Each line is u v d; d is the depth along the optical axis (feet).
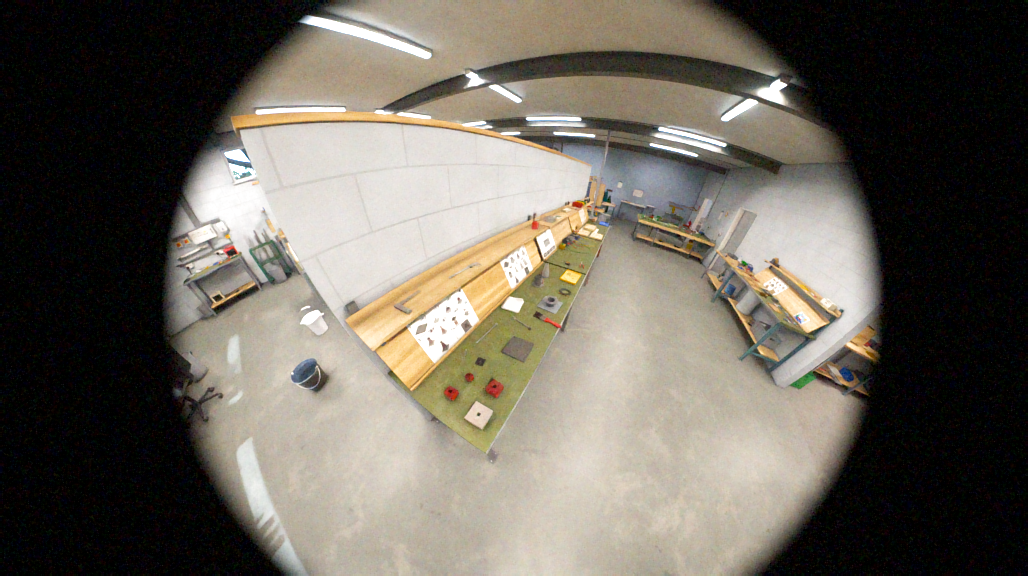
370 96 6.890
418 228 2.642
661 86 5.112
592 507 3.324
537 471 3.988
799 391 5.106
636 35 2.898
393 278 2.565
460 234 3.518
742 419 4.640
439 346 3.333
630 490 3.554
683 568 2.030
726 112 4.942
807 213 5.267
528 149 4.310
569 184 8.282
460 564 2.339
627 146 18.294
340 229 1.678
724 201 14.171
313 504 2.481
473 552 2.549
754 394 5.343
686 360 6.850
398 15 2.356
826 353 3.725
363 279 2.143
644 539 2.664
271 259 8.874
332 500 2.694
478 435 2.390
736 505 2.762
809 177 4.975
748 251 9.945
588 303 9.547
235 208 6.186
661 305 9.900
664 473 3.774
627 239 19.266
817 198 4.624
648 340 7.713
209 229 5.090
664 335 7.997
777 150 5.692
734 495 2.965
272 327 6.311
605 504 3.356
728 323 8.990
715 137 8.087
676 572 2.003
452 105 10.400
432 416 4.761
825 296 4.137
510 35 3.666
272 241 8.483
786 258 6.561
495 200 4.049
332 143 1.242
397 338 2.719
